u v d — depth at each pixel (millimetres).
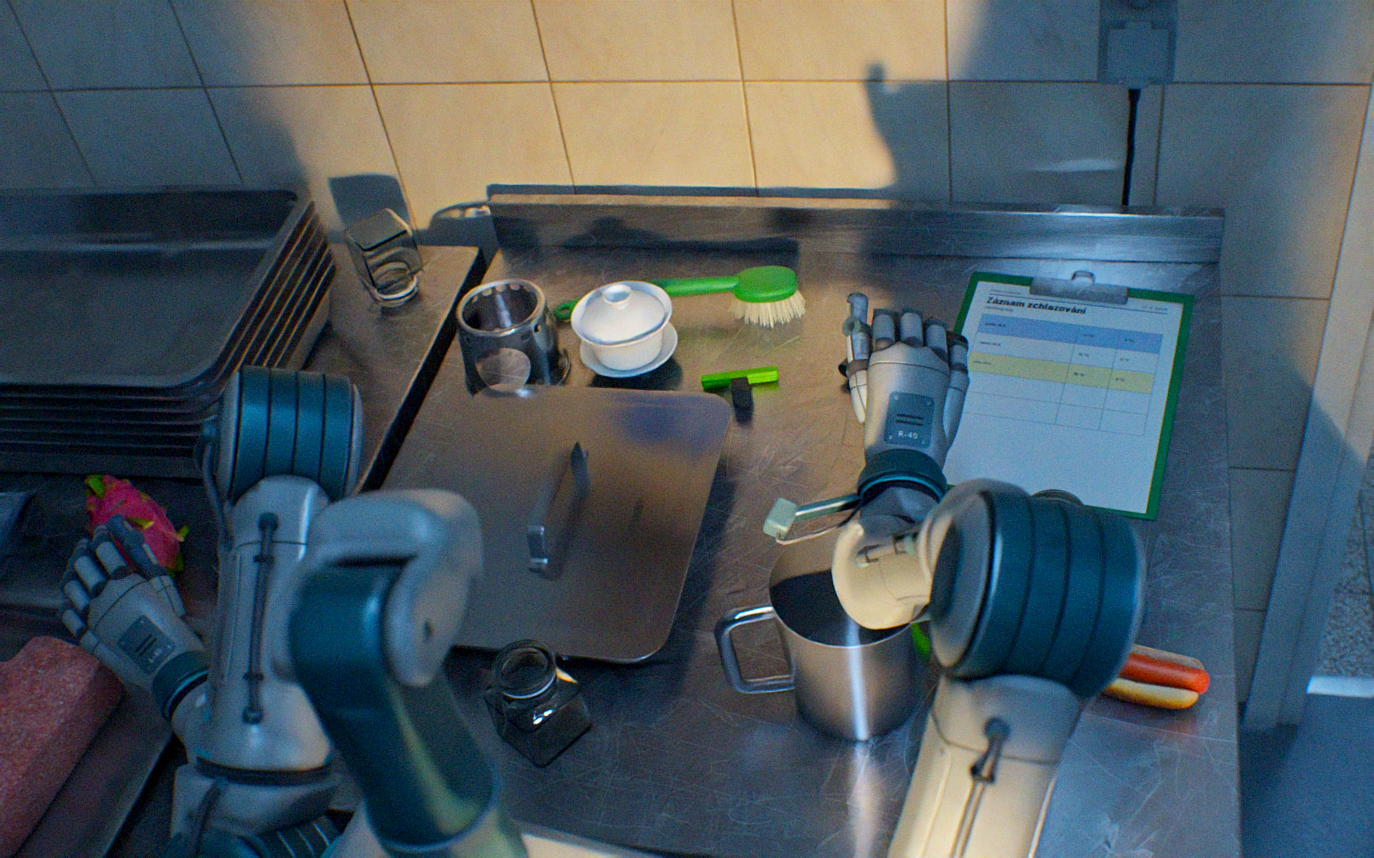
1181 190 1561
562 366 1578
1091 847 1104
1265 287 1624
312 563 640
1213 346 1470
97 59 1737
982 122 1555
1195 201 1567
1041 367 1476
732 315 1601
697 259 1679
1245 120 1487
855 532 1063
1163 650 1221
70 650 1306
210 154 1807
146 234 1662
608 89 1623
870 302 1586
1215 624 1233
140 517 1392
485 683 1291
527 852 855
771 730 1218
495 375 1582
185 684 1202
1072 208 1559
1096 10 1438
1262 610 1993
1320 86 1443
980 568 693
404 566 650
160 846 1213
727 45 1553
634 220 1681
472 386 1558
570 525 1356
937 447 1119
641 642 1248
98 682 1291
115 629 1228
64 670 1287
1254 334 1673
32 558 1477
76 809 1245
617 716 1248
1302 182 1523
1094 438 1398
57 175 1885
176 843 921
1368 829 2012
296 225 1548
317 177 1798
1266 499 1847
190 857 893
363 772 651
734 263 1665
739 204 1641
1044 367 1475
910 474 1085
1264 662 2048
